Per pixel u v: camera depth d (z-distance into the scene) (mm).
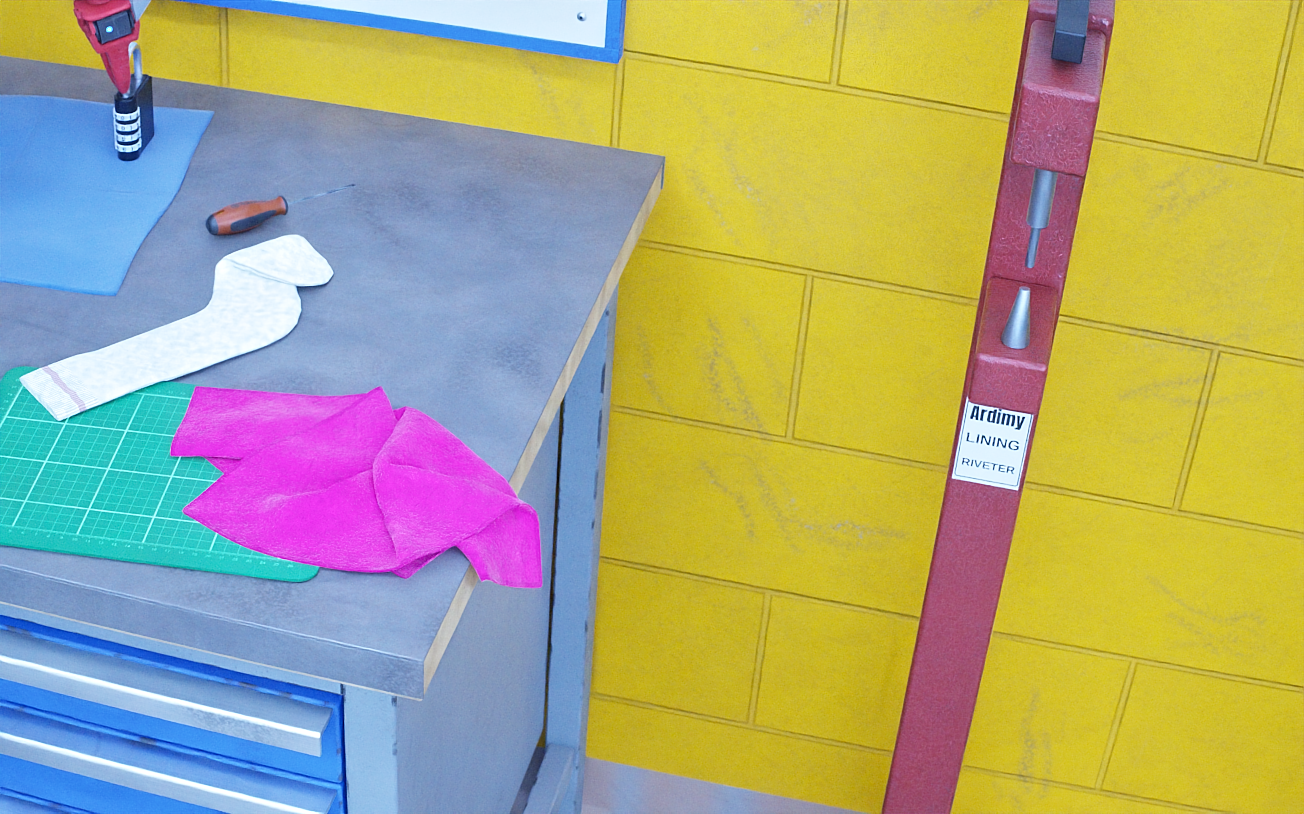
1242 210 1917
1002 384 1693
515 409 1667
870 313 2071
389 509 1530
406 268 1829
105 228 1853
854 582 2256
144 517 1519
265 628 1439
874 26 1905
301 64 2061
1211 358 2010
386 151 2001
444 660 1817
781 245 2052
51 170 1934
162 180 1929
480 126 2053
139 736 1581
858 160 1983
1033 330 1719
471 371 1707
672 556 2292
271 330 1723
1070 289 2005
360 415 1619
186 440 1583
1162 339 2011
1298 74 1830
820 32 1920
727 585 2297
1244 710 2233
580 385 2110
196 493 1547
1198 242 1946
